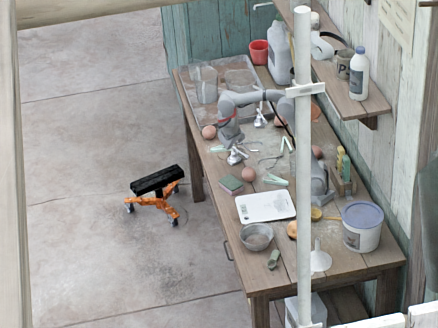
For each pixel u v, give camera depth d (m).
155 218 4.641
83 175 4.987
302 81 1.077
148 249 4.449
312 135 3.759
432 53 2.580
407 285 3.207
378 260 3.120
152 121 5.381
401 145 2.995
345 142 3.679
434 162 2.476
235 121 3.245
